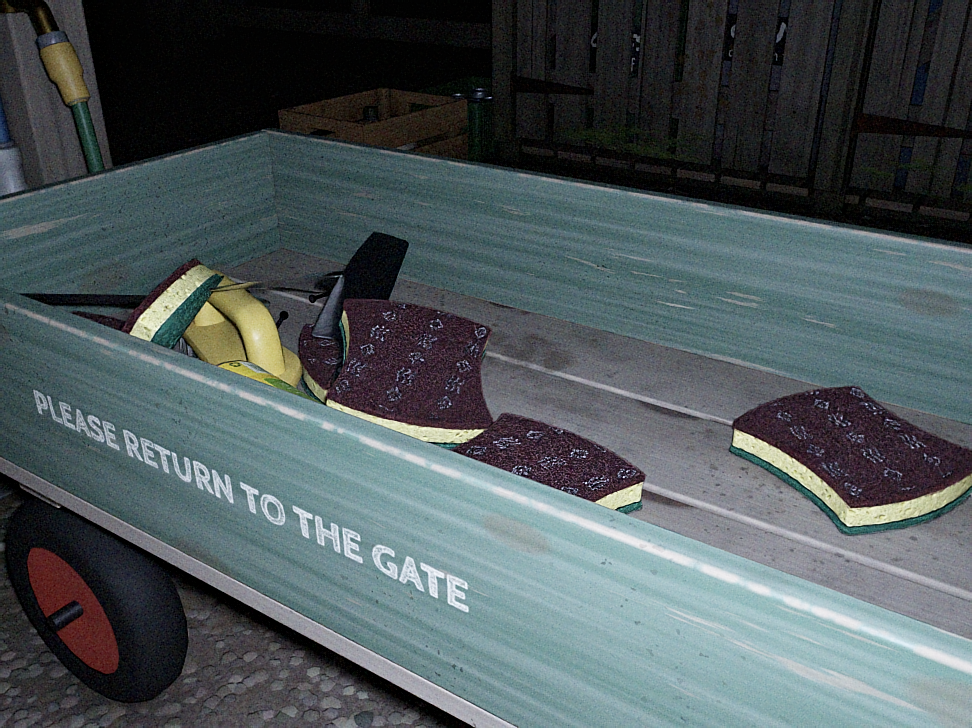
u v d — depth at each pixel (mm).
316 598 491
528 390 738
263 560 506
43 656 829
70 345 536
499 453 599
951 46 1694
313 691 790
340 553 463
